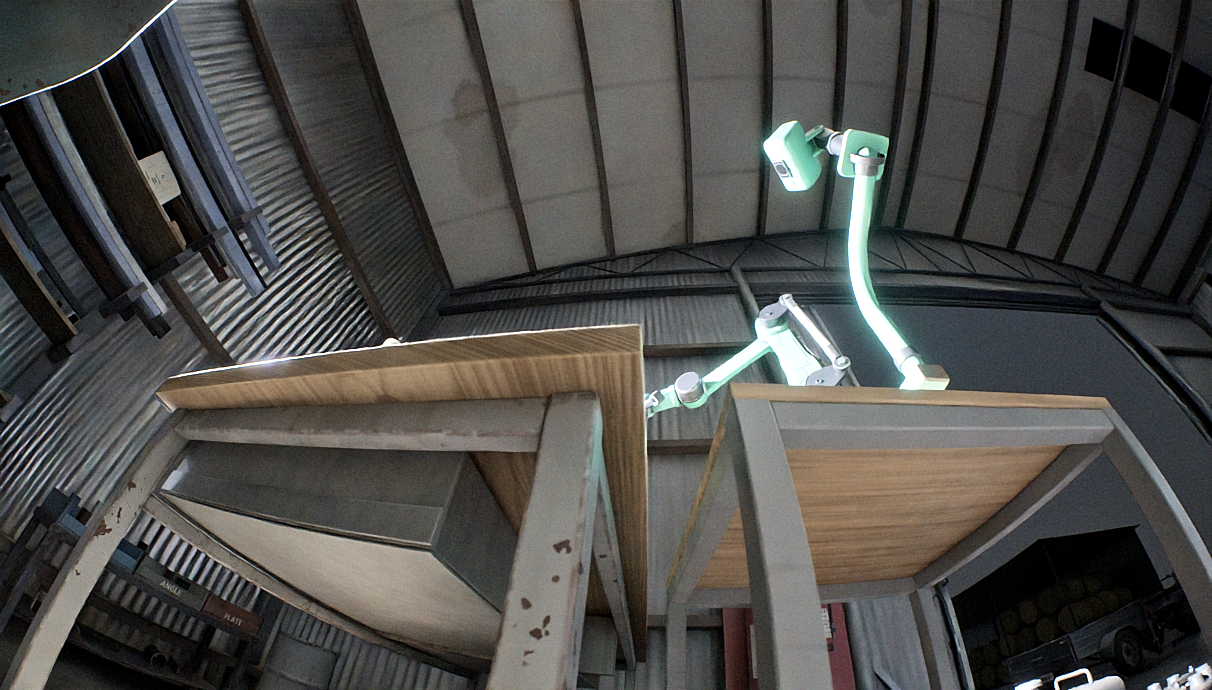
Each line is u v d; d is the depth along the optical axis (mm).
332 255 3031
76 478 1095
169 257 1300
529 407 305
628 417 318
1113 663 1496
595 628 779
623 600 590
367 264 3515
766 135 3879
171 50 937
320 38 2409
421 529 294
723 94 3642
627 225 4798
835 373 491
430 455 357
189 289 1765
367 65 3011
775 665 139
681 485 2495
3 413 561
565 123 3859
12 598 515
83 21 151
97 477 1206
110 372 1309
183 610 1214
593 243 4948
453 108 3616
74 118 746
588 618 798
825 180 4370
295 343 2677
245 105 1901
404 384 326
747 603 508
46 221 870
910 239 4465
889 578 484
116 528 309
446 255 4875
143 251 1277
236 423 375
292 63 2207
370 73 3081
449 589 357
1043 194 3090
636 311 4072
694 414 2908
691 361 3328
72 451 1086
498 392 317
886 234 4685
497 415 305
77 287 1092
